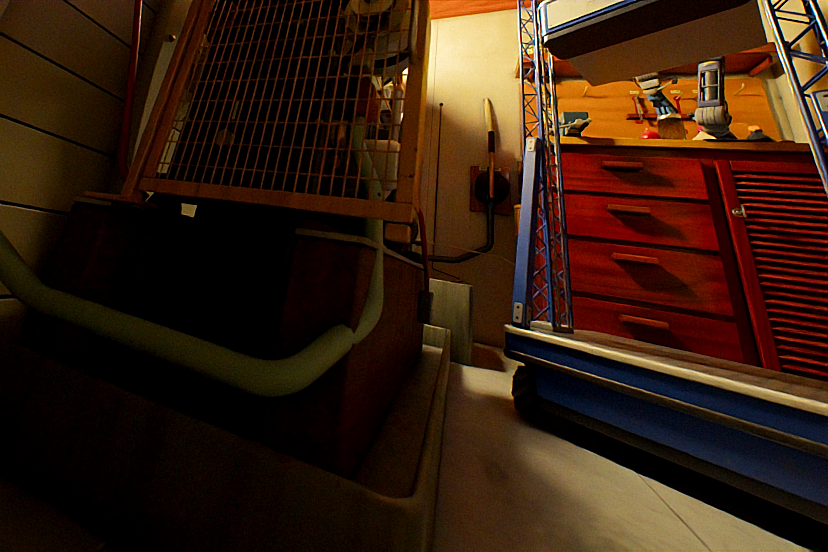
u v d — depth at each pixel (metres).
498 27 2.331
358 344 0.378
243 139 0.553
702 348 1.093
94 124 0.700
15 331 0.509
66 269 0.532
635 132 1.824
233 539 0.266
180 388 0.530
